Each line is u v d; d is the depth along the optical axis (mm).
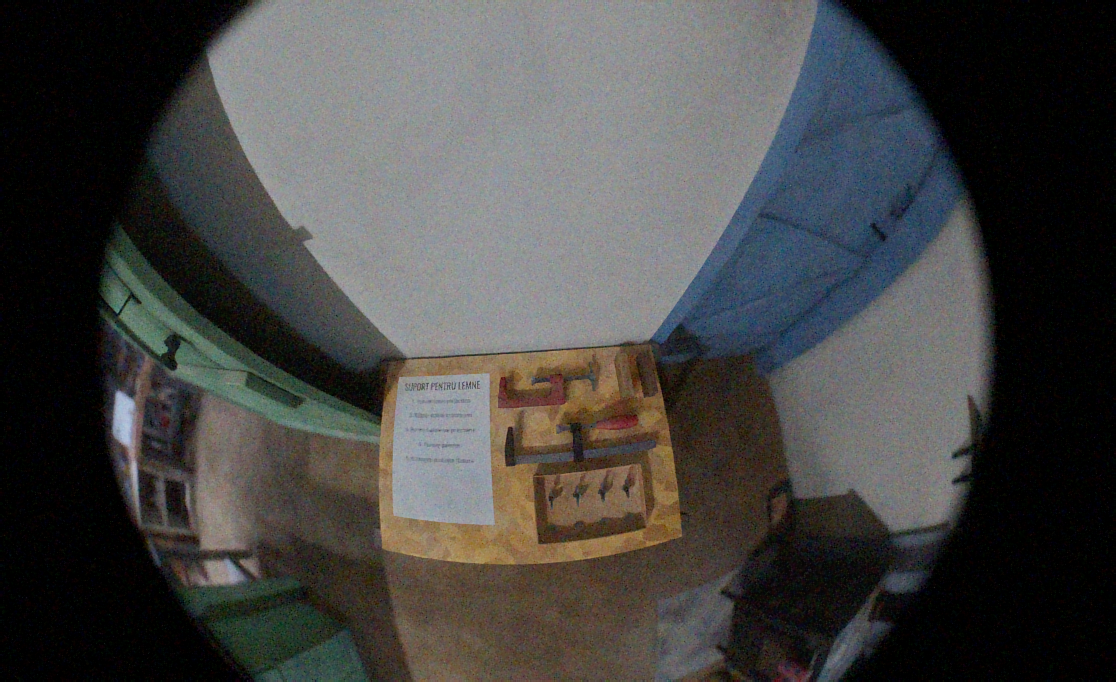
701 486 908
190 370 167
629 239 287
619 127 164
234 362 158
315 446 933
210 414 858
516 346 523
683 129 157
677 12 59
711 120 142
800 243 412
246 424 908
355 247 246
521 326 454
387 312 374
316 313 343
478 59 105
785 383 993
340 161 149
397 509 384
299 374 590
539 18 78
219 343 125
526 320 437
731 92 111
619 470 432
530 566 777
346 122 119
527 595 711
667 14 63
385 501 389
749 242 436
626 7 65
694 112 140
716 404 1079
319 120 104
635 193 228
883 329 385
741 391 1104
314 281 276
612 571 760
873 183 178
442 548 358
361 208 203
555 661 528
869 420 431
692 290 385
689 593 665
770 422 1018
